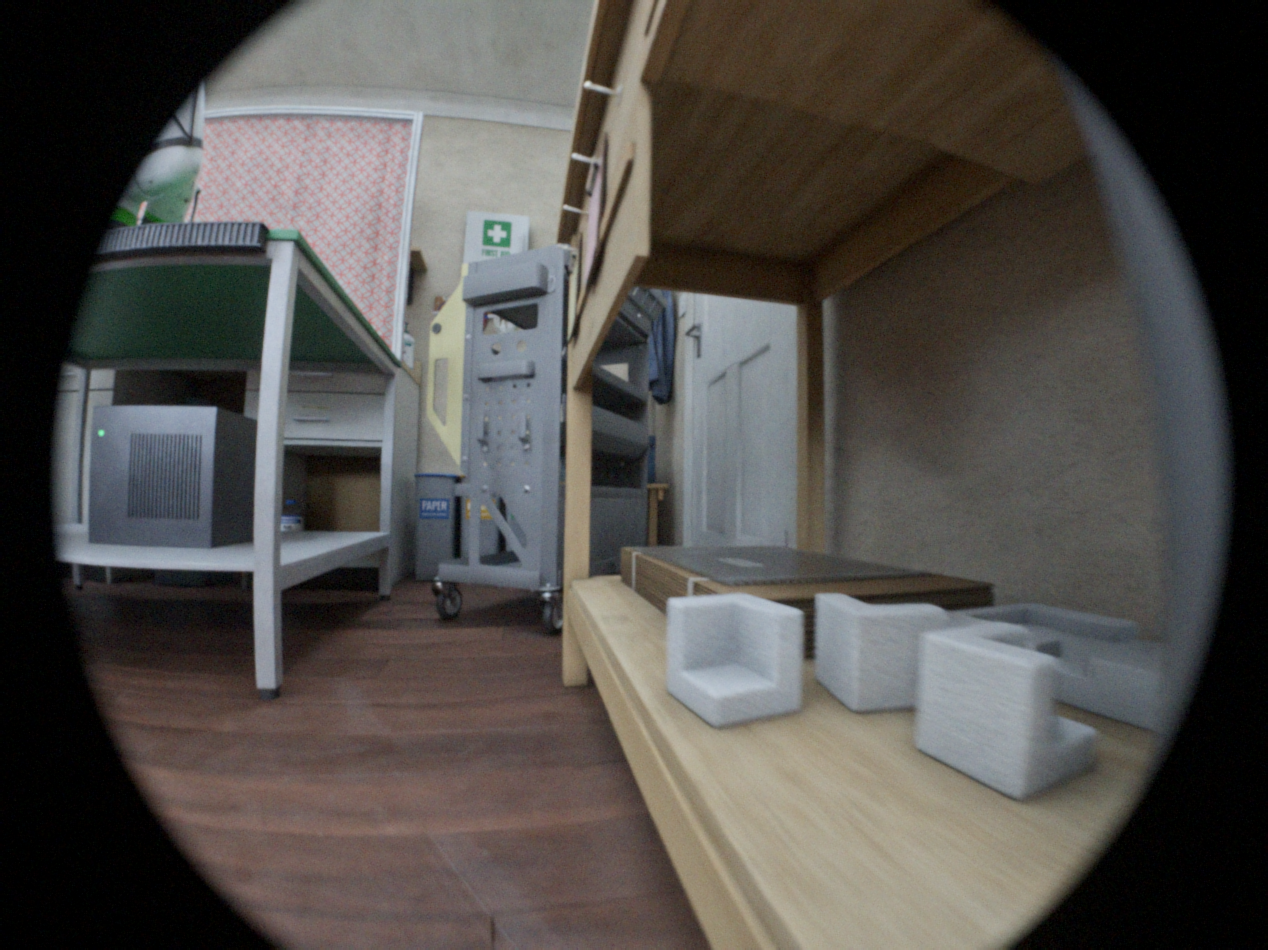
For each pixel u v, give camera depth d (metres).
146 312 1.097
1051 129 0.450
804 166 0.765
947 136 0.492
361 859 0.446
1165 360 0.135
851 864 0.199
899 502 0.924
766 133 0.693
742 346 1.622
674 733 0.332
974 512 0.757
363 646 1.154
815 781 0.270
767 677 0.366
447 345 1.472
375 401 1.830
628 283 0.490
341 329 1.325
